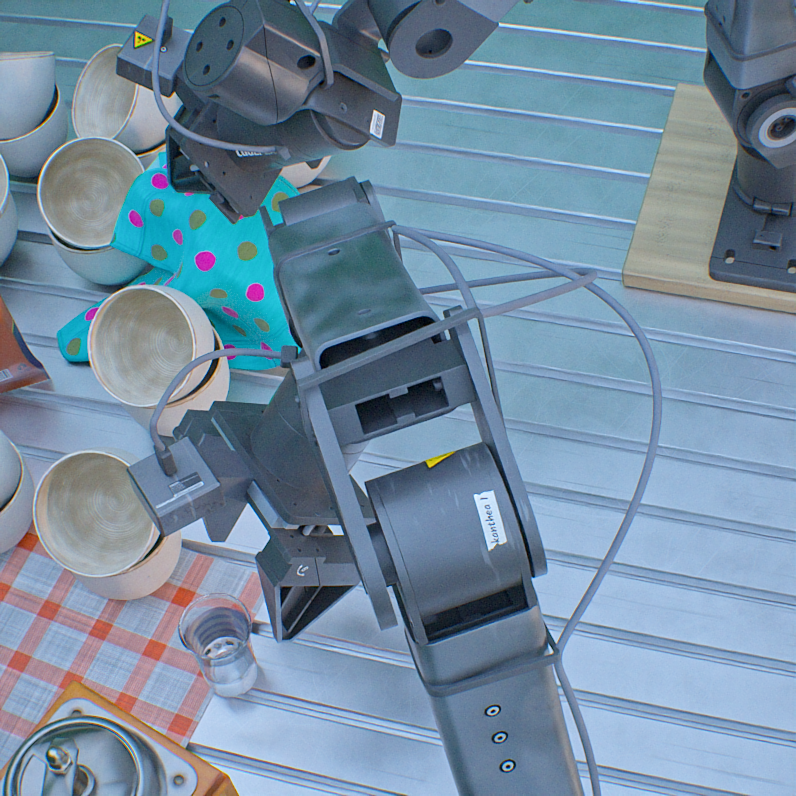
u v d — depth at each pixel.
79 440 1.346
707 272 1.330
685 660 1.172
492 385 0.798
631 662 1.177
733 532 1.235
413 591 0.777
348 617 1.227
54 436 1.352
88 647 1.241
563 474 1.268
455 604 0.794
